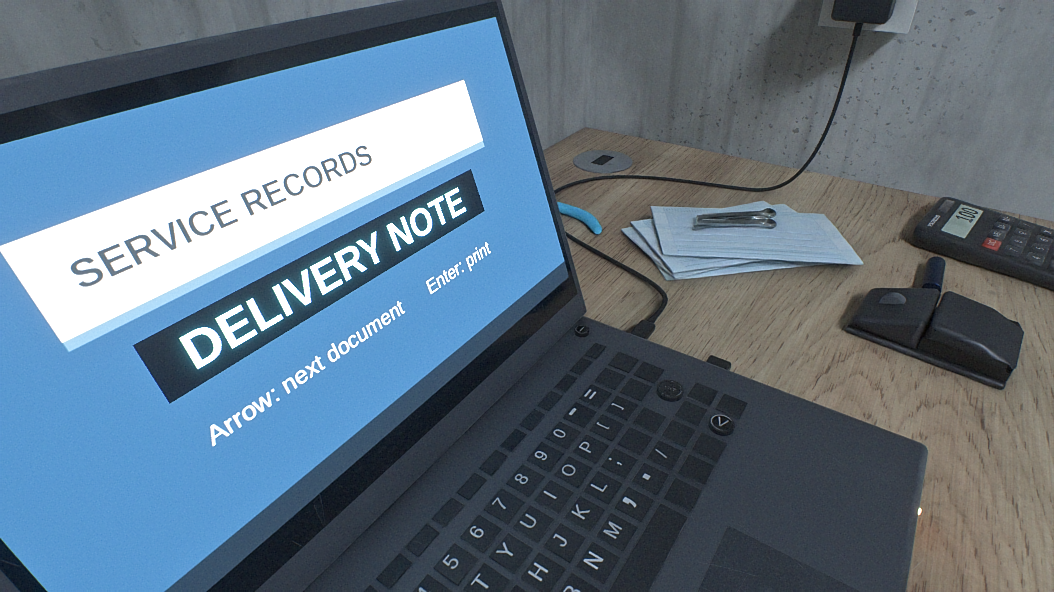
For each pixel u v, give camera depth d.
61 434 0.187
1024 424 0.357
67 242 0.187
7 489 0.177
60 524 0.188
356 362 0.276
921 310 0.409
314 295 0.257
